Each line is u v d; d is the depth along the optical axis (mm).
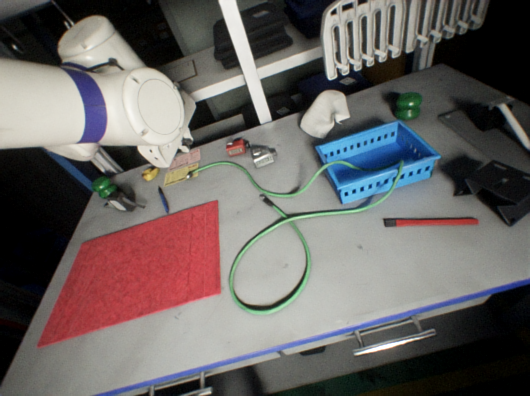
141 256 580
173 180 756
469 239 413
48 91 248
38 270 1315
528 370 859
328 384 980
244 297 452
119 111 302
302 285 431
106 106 297
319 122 698
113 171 887
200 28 2029
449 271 390
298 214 543
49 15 4923
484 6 604
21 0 636
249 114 1280
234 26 655
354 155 613
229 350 400
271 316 417
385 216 483
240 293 459
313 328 388
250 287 461
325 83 1206
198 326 439
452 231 430
